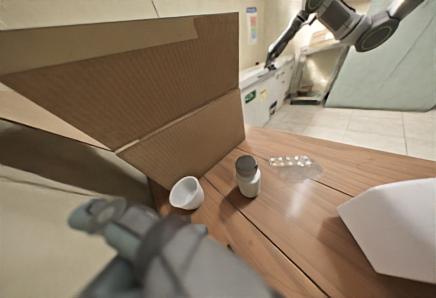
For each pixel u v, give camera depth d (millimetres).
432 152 833
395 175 193
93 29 97
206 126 253
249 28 1663
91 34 97
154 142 188
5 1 550
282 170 262
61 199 131
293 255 154
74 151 208
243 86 1046
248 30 1663
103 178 219
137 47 121
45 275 84
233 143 358
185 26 140
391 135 1033
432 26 867
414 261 84
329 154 260
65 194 139
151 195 342
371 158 226
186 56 159
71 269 97
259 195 232
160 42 132
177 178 256
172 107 183
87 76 108
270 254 161
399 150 910
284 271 146
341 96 1472
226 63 212
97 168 226
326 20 420
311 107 1818
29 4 589
